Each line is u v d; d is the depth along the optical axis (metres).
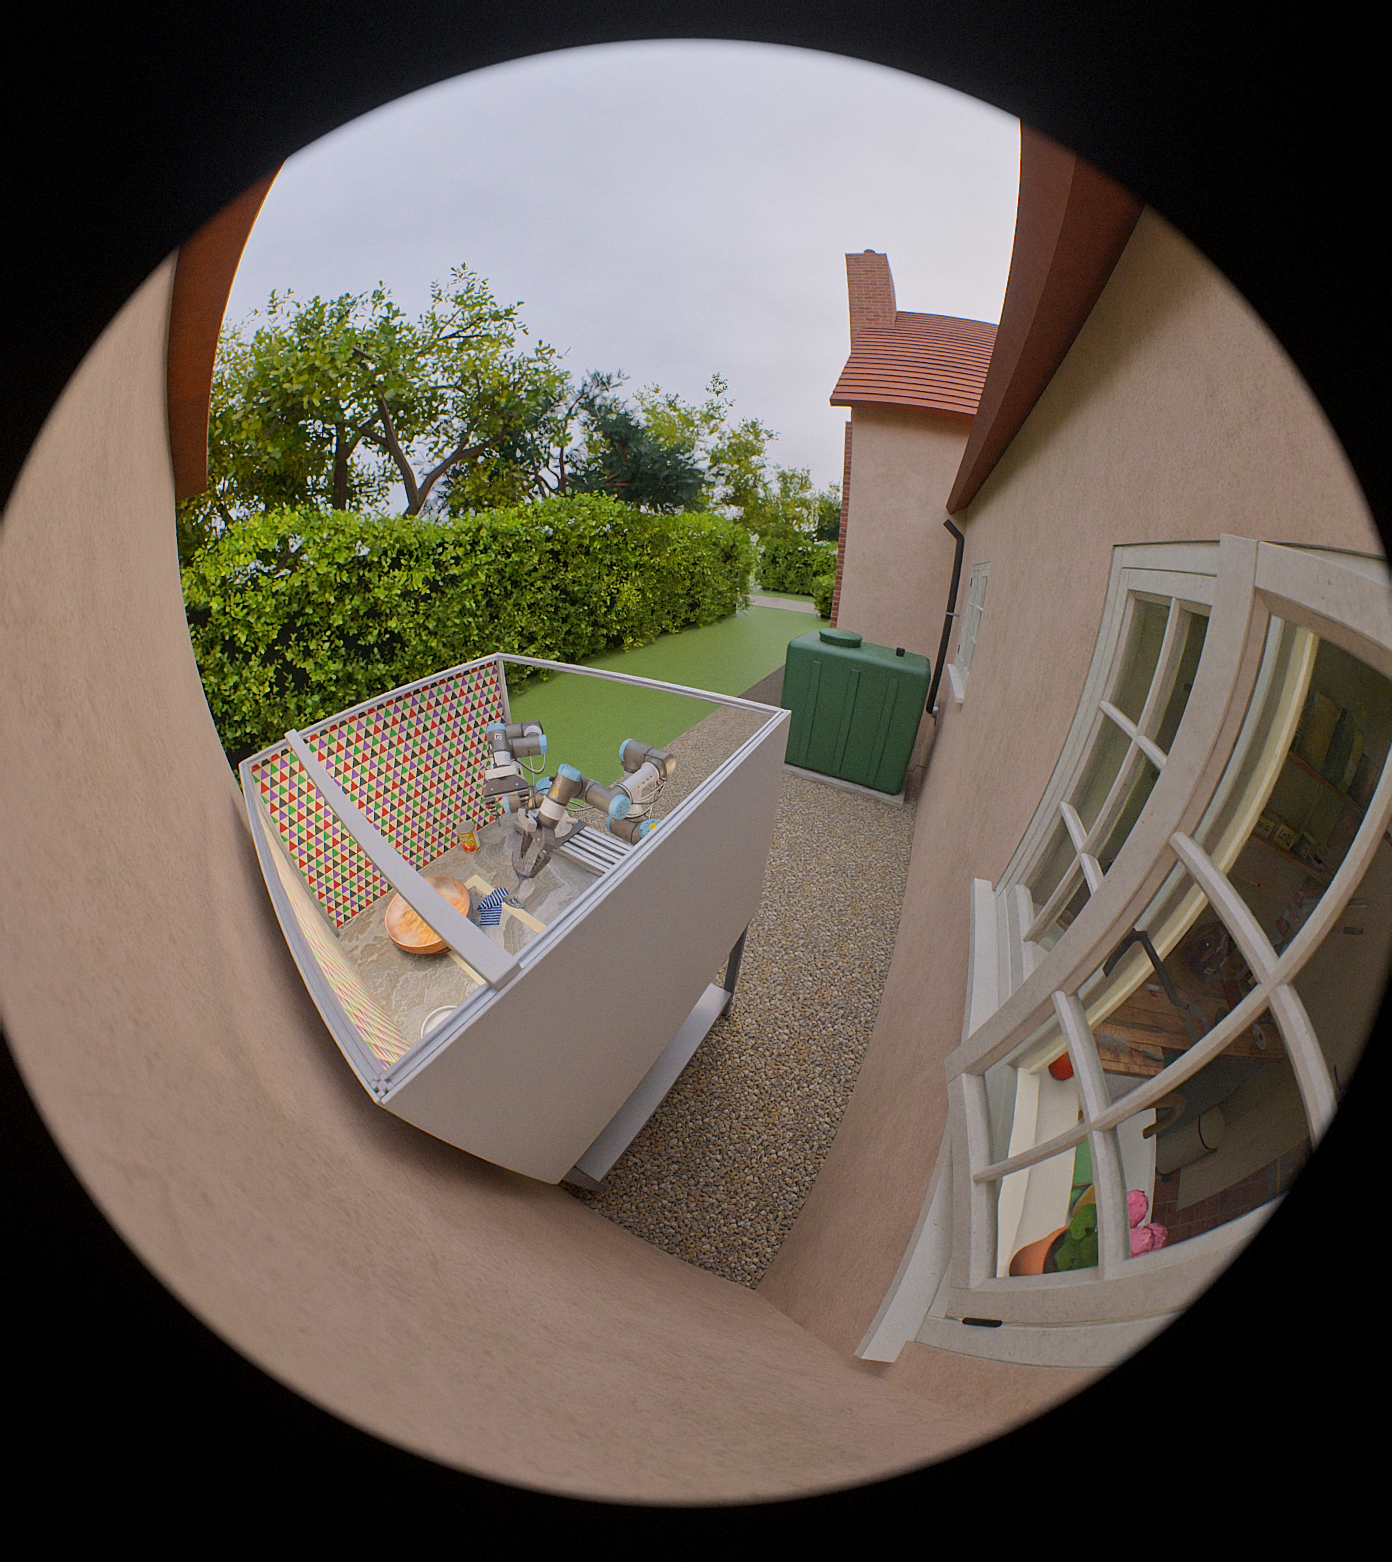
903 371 2.569
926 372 2.449
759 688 5.438
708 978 1.022
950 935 1.077
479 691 1.410
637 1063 0.738
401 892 0.410
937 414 2.298
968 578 2.500
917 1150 0.532
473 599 4.260
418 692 1.185
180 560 1.544
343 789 1.016
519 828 1.586
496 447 4.121
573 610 5.528
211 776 0.505
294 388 1.379
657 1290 0.315
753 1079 1.387
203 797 0.386
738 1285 0.617
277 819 0.820
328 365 1.623
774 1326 0.271
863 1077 1.269
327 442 2.406
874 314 3.015
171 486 0.301
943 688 3.185
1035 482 0.854
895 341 2.837
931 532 3.067
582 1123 0.581
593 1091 0.582
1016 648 1.107
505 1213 0.329
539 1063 0.415
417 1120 0.247
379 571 3.073
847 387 2.680
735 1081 1.382
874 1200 0.531
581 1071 0.521
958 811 1.546
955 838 1.460
